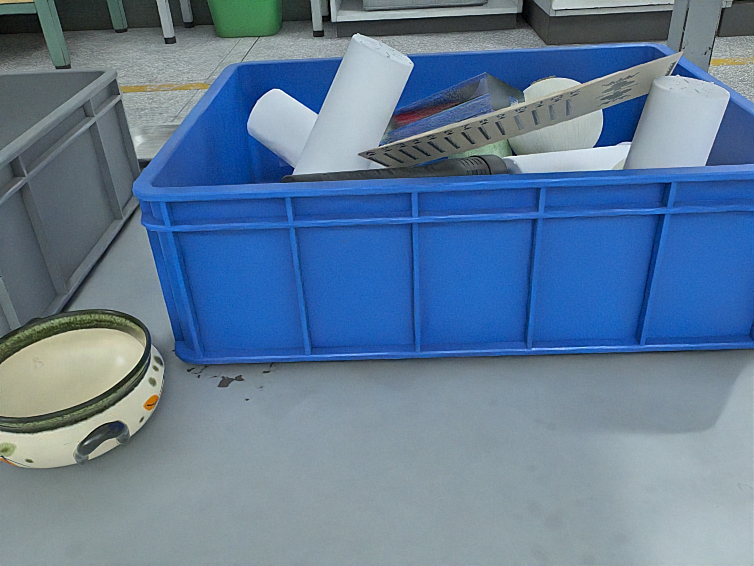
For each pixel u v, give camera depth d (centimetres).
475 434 38.7
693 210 37.7
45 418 34.1
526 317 42.7
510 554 32.0
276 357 43.8
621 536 32.6
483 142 45.6
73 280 53.3
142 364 37.5
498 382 42.5
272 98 50.5
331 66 62.3
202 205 38.9
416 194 37.5
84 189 56.6
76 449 34.3
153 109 163.4
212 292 42.1
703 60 77.7
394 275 41.2
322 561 32.2
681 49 77.0
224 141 56.4
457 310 42.5
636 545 32.1
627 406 40.1
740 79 160.7
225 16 224.2
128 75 192.4
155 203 39.0
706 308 42.2
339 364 44.8
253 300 42.3
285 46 214.2
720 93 37.8
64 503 35.9
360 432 39.3
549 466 36.5
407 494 35.3
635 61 61.6
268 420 40.6
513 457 37.1
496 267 40.8
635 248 40.0
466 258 40.5
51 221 51.0
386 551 32.5
